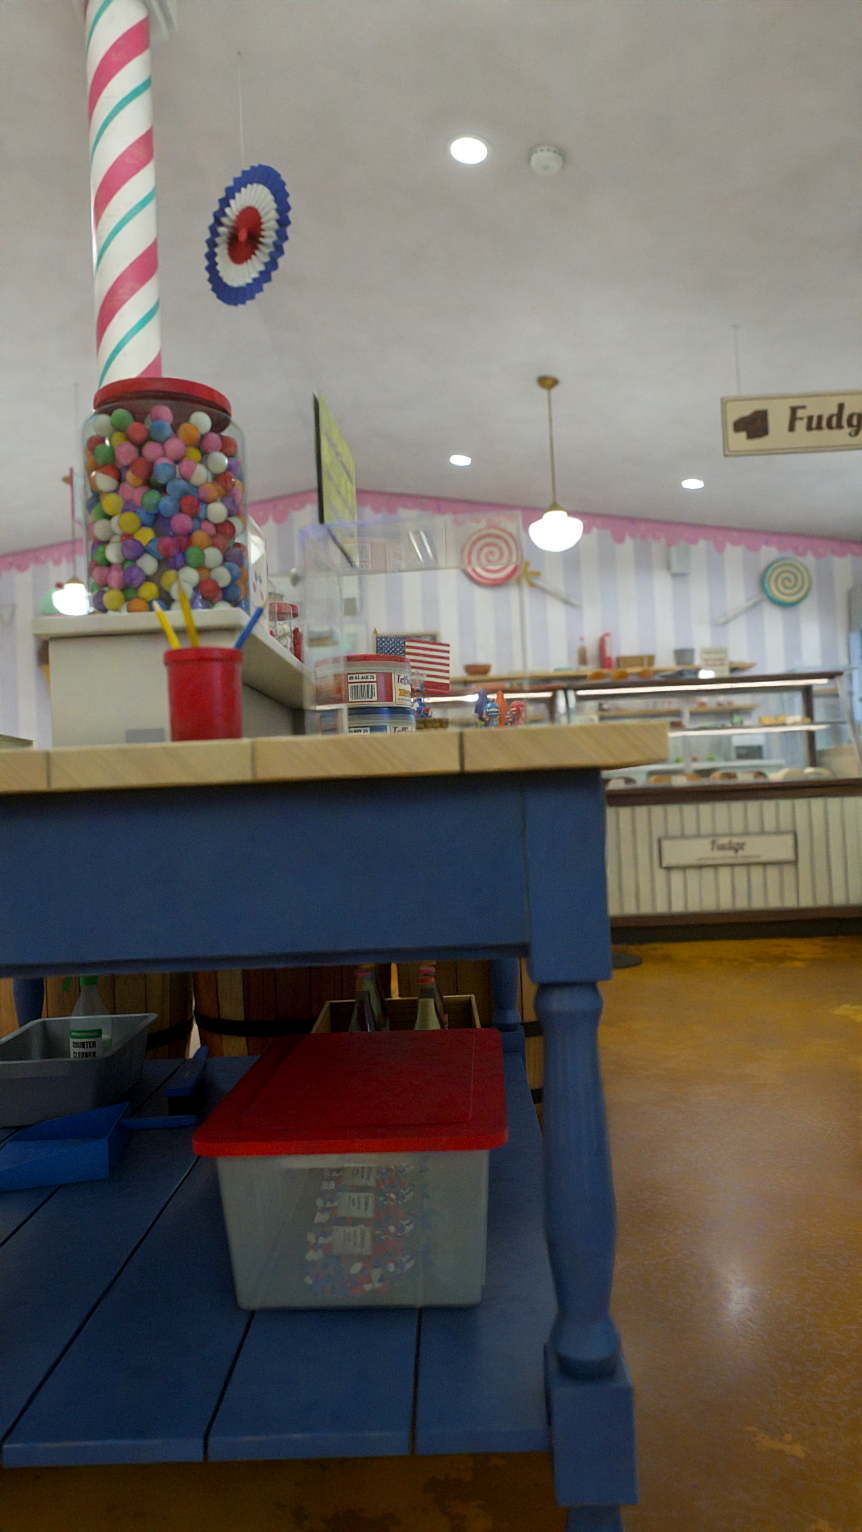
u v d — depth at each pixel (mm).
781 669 8164
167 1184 1423
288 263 4766
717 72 3251
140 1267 1170
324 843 852
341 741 805
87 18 2962
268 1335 1008
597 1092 856
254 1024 2232
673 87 3339
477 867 849
